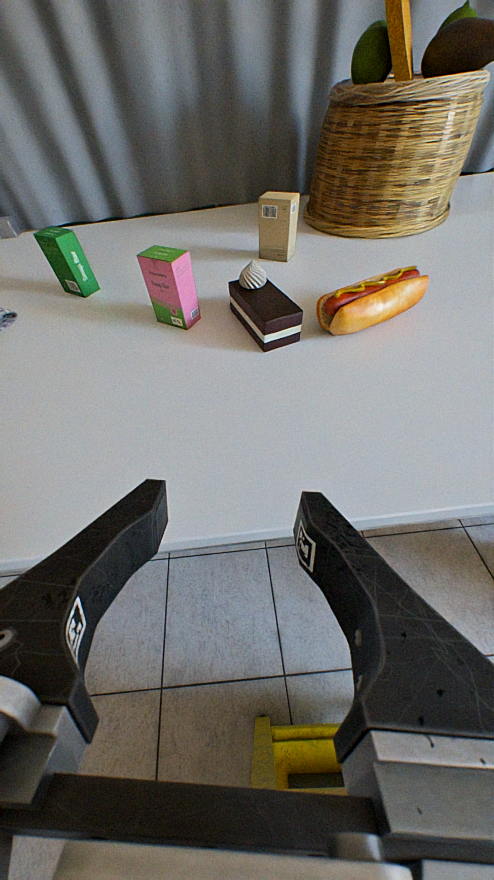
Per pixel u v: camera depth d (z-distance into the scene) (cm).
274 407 29.4
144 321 41.8
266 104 61.0
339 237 54.8
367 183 48.0
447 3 53.0
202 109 61.4
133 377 34.2
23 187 67.2
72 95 58.2
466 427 26.0
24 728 5.3
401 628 7.5
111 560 9.4
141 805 5.1
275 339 34.1
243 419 28.8
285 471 24.8
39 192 68.4
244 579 87.0
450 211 58.3
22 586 7.8
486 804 5.1
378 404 28.5
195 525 22.5
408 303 34.8
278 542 92.9
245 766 63.9
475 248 47.4
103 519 10.2
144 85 56.5
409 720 5.8
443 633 7.4
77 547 9.0
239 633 78.9
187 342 37.7
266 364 33.7
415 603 8.1
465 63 40.9
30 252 63.5
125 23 50.9
